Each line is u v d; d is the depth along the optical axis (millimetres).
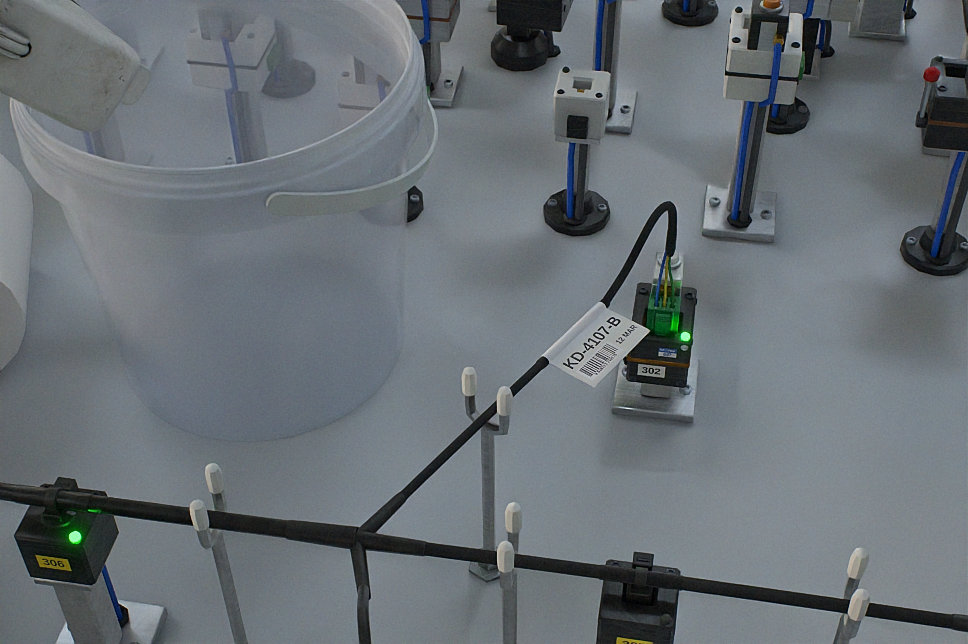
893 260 837
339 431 743
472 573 675
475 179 899
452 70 980
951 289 818
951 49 1003
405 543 552
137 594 668
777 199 881
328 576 675
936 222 825
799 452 729
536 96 966
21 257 762
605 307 653
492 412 605
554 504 705
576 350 633
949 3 1048
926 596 663
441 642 647
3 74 476
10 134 940
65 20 481
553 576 673
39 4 473
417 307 812
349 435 741
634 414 747
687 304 725
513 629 577
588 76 809
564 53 1005
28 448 736
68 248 854
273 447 735
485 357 782
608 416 748
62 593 600
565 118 805
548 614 658
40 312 813
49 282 831
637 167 906
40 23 475
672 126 939
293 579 674
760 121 803
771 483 714
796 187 889
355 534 554
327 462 727
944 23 1028
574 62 996
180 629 654
